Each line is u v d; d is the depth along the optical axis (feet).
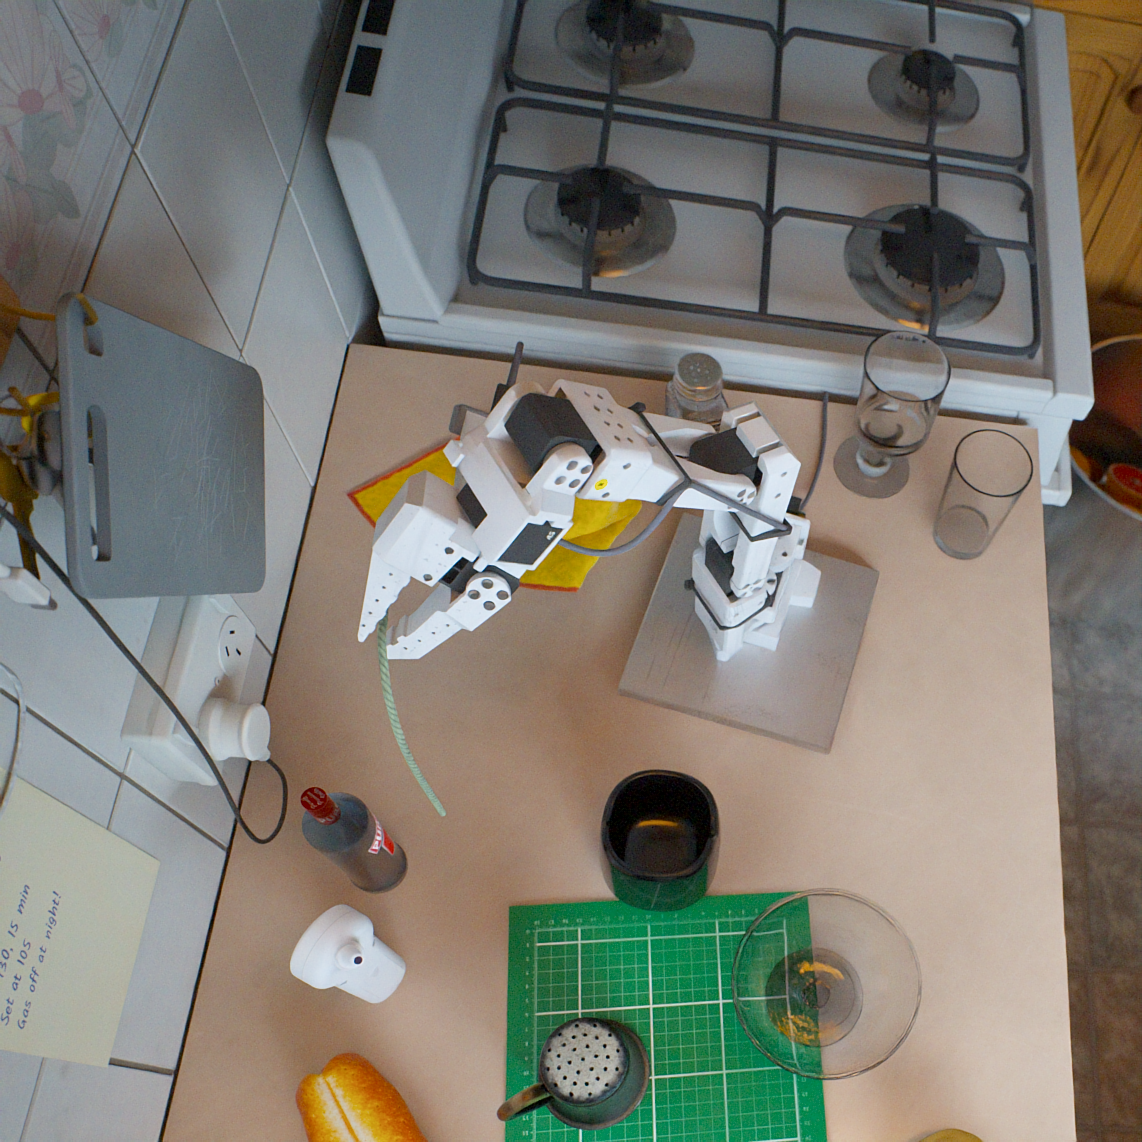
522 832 2.584
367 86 2.520
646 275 3.162
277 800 2.519
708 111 3.327
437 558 1.730
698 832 2.616
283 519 2.628
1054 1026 2.624
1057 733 6.206
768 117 3.467
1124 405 6.340
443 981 2.436
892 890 2.680
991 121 3.625
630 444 1.718
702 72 3.491
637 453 1.719
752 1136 2.417
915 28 3.729
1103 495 5.403
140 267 1.915
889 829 2.736
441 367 3.007
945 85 3.532
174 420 1.713
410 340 3.042
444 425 2.943
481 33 3.213
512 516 1.659
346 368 2.958
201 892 2.339
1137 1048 5.626
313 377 2.749
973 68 3.704
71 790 1.824
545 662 2.747
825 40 3.459
